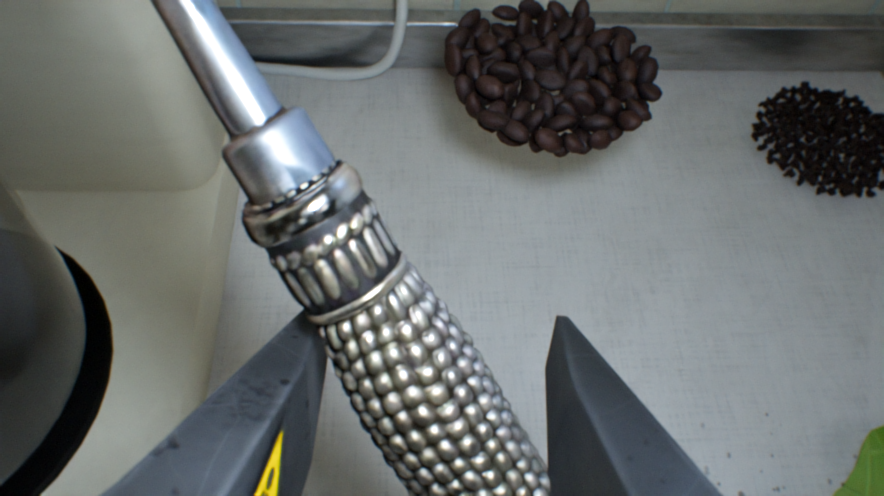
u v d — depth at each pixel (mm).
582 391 82
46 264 263
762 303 312
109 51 230
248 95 74
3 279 258
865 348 301
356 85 377
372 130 359
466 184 342
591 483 78
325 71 374
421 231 325
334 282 77
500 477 87
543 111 206
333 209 76
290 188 75
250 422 73
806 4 376
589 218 334
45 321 250
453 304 305
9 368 239
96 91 243
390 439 84
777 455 274
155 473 65
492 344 295
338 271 77
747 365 294
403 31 346
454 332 85
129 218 281
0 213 279
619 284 314
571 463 85
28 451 224
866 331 306
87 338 247
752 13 380
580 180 347
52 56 231
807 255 327
